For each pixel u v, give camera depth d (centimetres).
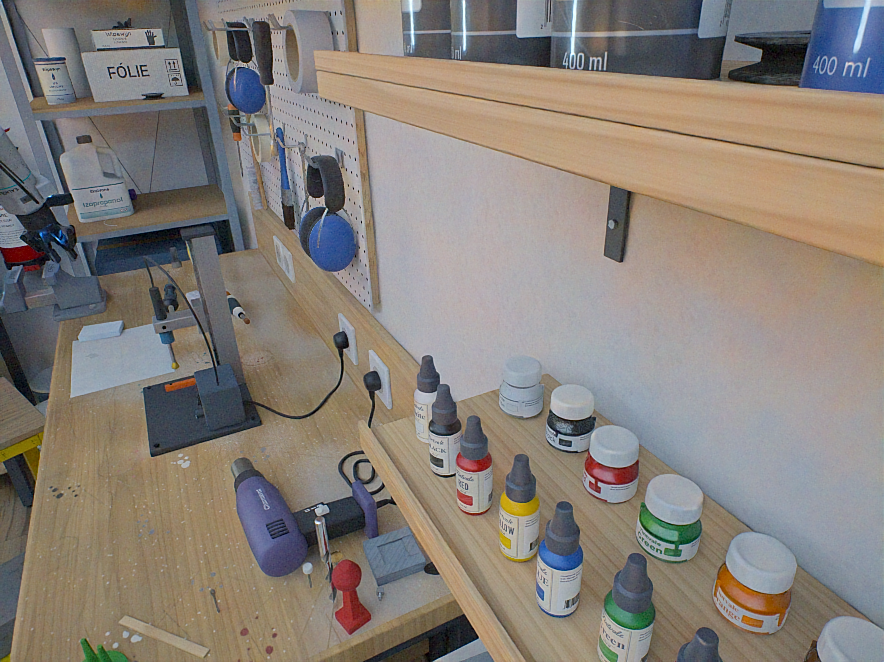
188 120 251.5
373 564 83.8
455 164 70.1
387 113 31.0
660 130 15.5
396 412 106.9
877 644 29.6
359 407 121.1
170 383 126.6
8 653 157.4
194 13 194.4
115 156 217.5
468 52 29.0
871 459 34.0
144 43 205.7
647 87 15.4
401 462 50.2
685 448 47.1
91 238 207.4
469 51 29.0
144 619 79.2
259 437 113.4
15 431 140.8
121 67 200.6
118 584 84.3
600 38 20.8
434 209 78.2
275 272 188.9
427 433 51.6
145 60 202.7
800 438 37.7
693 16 20.1
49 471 106.6
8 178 139.8
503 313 68.2
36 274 249.2
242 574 85.1
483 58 28.6
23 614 80.5
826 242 12.2
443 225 76.9
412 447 52.0
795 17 32.0
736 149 13.6
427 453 51.2
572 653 34.7
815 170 12.1
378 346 107.3
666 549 39.4
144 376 134.7
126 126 242.4
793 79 22.7
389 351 102.1
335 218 100.6
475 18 28.1
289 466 105.6
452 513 44.9
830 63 16.7
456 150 69.1
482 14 27.8
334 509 88.1
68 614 80.3
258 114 143.8
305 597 81.4
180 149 254.5
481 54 28.6
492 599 38.1
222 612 79.7
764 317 38.0
